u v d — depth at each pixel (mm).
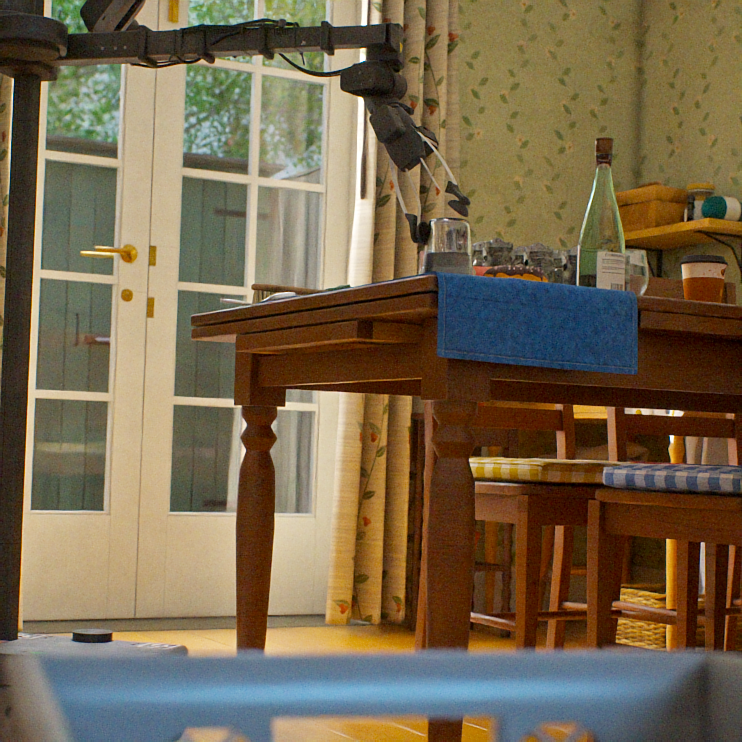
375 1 4422
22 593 3918
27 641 2668
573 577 4887
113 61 2637
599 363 2241
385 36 2489
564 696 832
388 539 4483
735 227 4446
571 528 3361
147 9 4500
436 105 4522
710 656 853
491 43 4796
